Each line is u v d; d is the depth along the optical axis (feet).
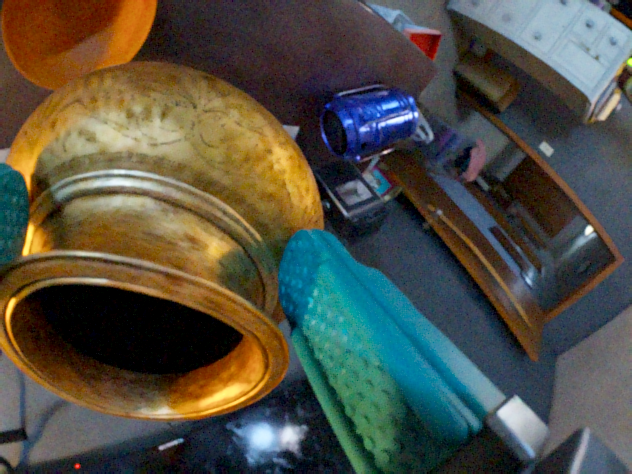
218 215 0.232
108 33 0.445
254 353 0.262
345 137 1.096
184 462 1.211
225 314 0.185
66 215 0.167
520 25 3.454
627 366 2.843
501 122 6.395
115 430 1.247
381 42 1.019
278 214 0.276
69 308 0.332
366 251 4.294
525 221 19.896
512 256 9.181
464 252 5.454
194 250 0.214
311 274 0.236
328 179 1.470
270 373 0.261
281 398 1.877
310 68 0.973
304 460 1.577
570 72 3.067
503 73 5.328
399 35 1.025
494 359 4.148
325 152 1.452
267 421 1.691
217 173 0.222
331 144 1.230
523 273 8.630
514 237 13.343
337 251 0.235
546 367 5.078
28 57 0.288
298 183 0.290
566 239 17.664
